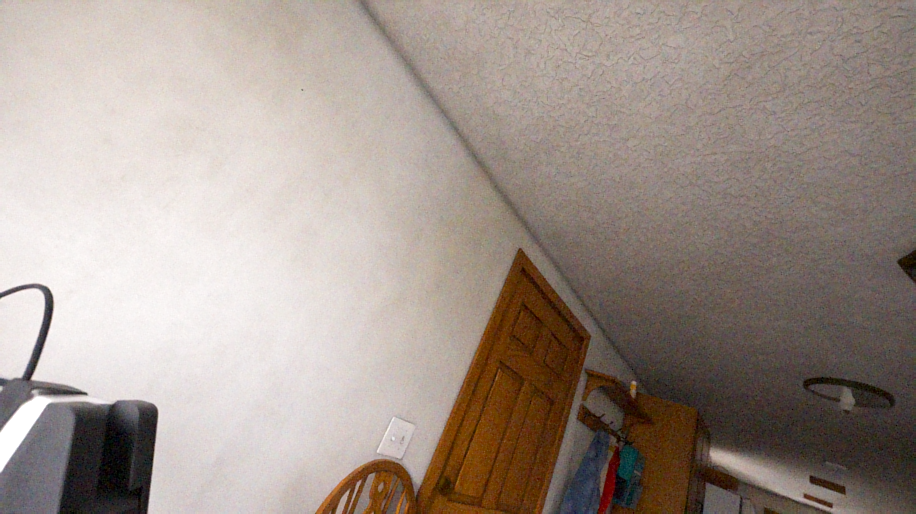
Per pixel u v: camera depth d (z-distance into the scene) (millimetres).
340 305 994
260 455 851
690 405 3102
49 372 603
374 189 1065
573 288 2052
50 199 599
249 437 833
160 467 715
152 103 691
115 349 662
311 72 917
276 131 859
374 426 1087
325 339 964
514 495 1685
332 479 990
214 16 761
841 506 4131
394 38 1078
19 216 575
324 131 947
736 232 1193
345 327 1007
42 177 592
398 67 1118
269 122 847
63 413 252
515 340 1676
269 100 845
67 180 613
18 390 266
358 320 1037
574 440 2139
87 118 628
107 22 643
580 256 1722
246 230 817
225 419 796
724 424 3183
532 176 1364
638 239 1433
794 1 657
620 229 1424
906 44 646
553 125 1118
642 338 2271
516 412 1672
